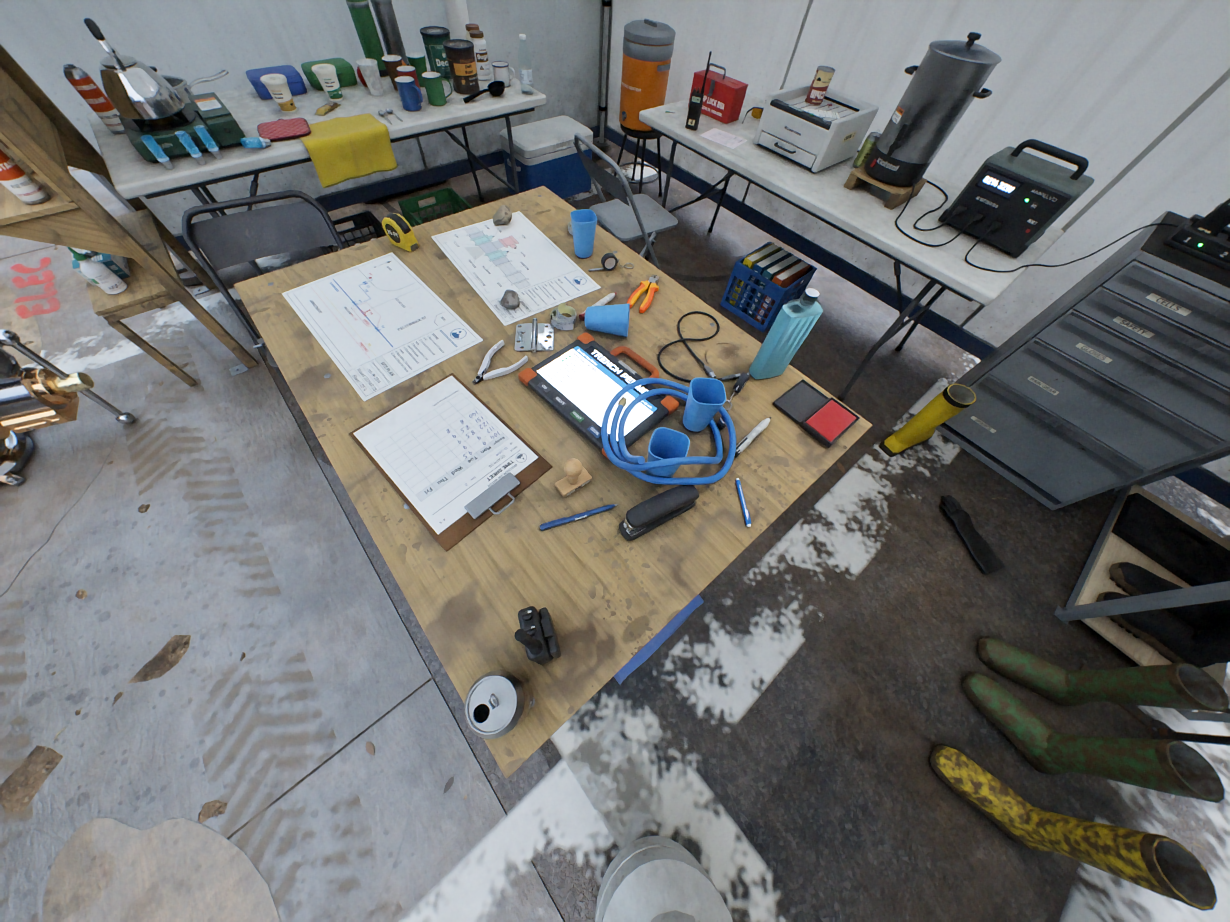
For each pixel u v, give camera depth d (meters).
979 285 1.311
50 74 1.515
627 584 0.605
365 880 1.008
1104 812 1.177
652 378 0.794
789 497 0.703
